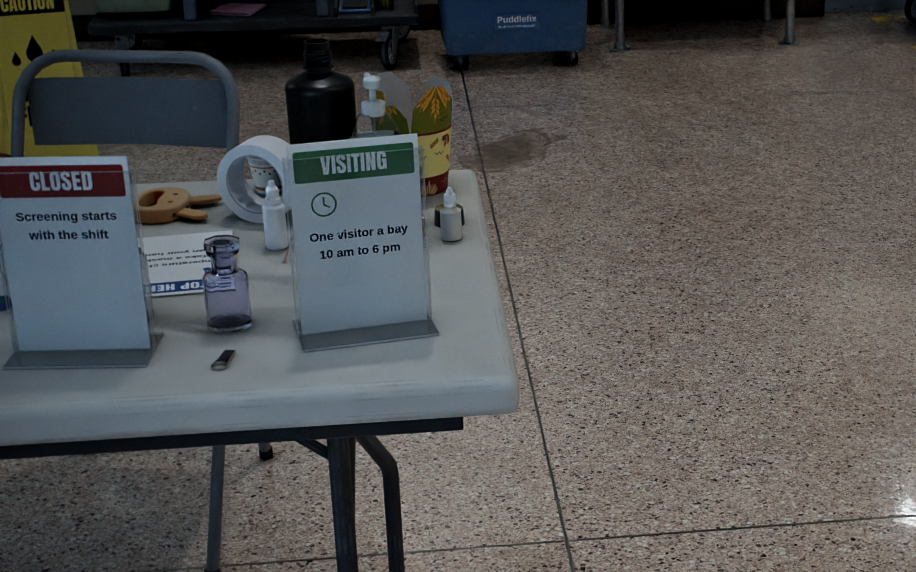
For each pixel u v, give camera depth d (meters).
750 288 4.030
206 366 1.785
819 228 4.431
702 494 3.074
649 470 3.162
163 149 5.117
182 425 1.721
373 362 1.793
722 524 2.971
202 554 2.879
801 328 3.800
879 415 3.380
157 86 2.932
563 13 5.953
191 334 1.866
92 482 3.123
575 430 3.320
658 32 6.577
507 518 2.993
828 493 3.077
